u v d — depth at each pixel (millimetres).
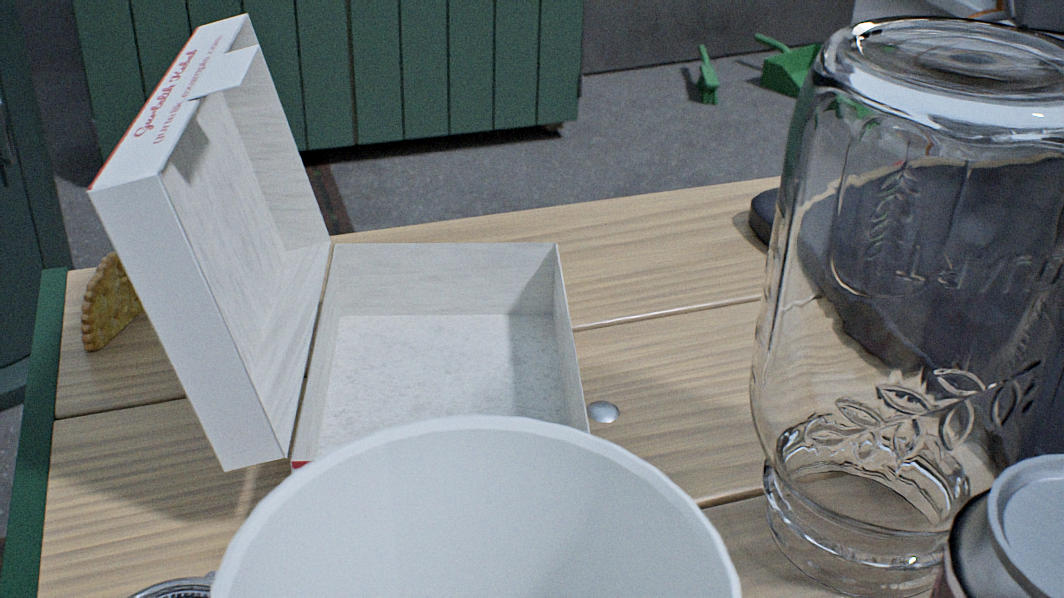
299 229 473
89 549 367
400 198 2371
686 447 422
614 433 428
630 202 609
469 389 450
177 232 306
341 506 206
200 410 338
